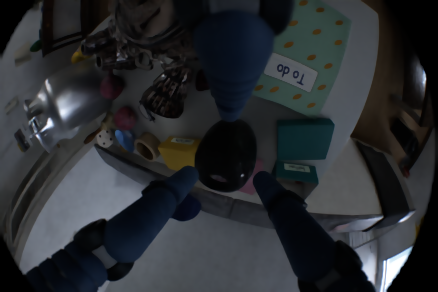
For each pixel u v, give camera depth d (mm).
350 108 136
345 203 297
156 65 231
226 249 1045
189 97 260
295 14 89
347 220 240
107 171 768
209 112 267
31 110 89
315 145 194
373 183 300
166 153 326
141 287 645
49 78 124
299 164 260
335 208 299
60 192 382
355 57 80
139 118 363
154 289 660
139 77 264
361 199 276
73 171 489
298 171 246
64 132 210
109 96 258
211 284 757
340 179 387
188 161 312
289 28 109
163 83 187
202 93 244
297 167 254
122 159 526
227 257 977
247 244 1065
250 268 858
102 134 458
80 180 541
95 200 656
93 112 292
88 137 332
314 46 108
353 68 94
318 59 118
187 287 725
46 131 147
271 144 261
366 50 56
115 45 163
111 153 559
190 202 417
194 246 1078
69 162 516
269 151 274
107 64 166
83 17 446
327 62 112
